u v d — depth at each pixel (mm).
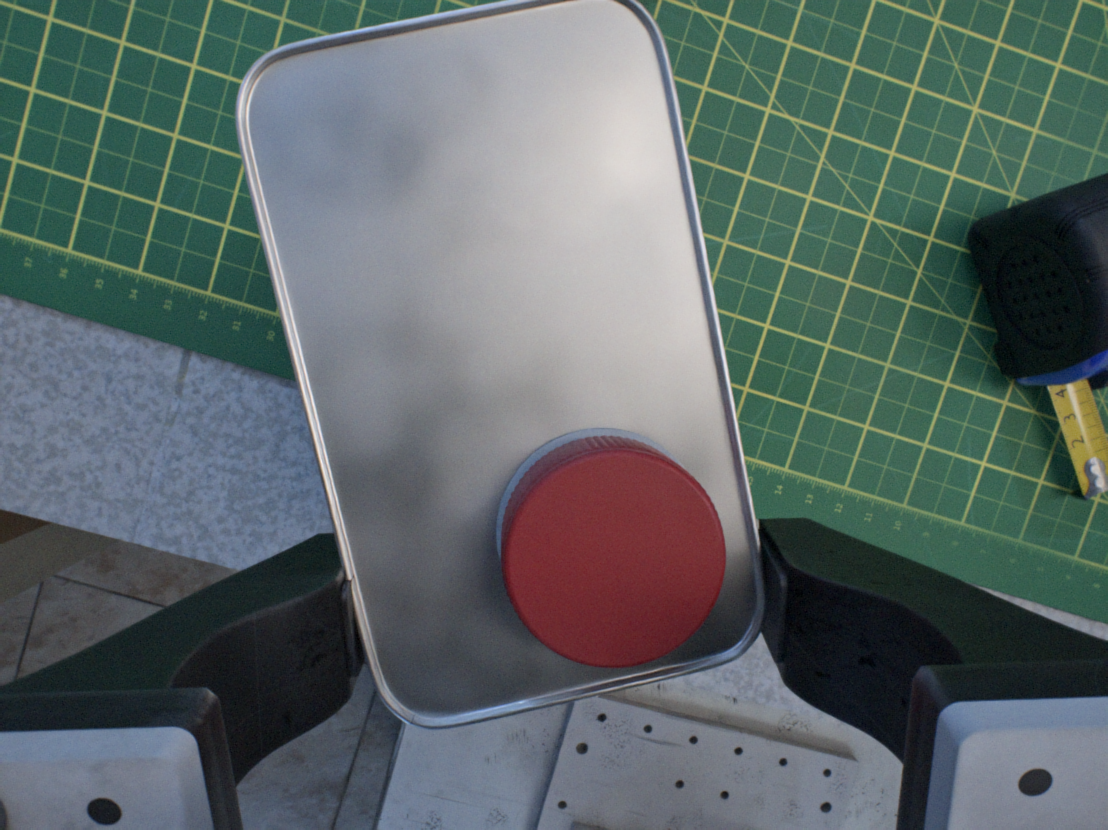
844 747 641
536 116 130
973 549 343
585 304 133
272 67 126
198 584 1069
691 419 136
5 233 306
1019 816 75
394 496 135
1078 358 288
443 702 139
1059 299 288
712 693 630
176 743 75
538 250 132
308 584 127
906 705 116
